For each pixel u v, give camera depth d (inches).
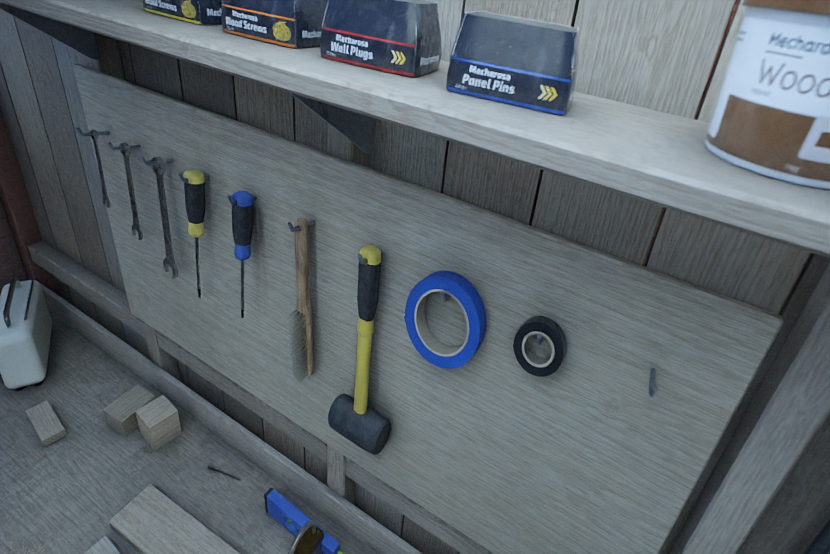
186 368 49.52
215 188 32.43
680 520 25.72
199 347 41.66
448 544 34.41
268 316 34.61
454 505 31.49
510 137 13.08
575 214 22.70
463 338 25.97
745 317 18.35
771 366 20.64
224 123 29.63
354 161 26.36
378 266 25.62
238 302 35.97
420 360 28.26
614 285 20.57
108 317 55.19
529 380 24.71
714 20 17.45
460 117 13.65
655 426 21.96
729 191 10.94
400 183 24.45
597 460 24.31
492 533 30.55
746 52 12.12
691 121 16.85
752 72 11.93
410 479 32.91
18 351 45.36
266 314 34.65
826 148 11.28
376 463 34.29
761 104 11.80
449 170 25.33
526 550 29.48
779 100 11.46
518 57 14.76
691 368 20.14
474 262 23.85
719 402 20.04
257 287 34.03
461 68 15.46
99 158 36.49
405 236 25.50
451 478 30.66
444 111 13.87
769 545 23.64
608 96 20.14
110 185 39.53
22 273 57.27
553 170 12.82
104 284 51.27
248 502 40.85
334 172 26.44
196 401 45.60
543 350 23.62
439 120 13.99
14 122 49.35
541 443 25.80
